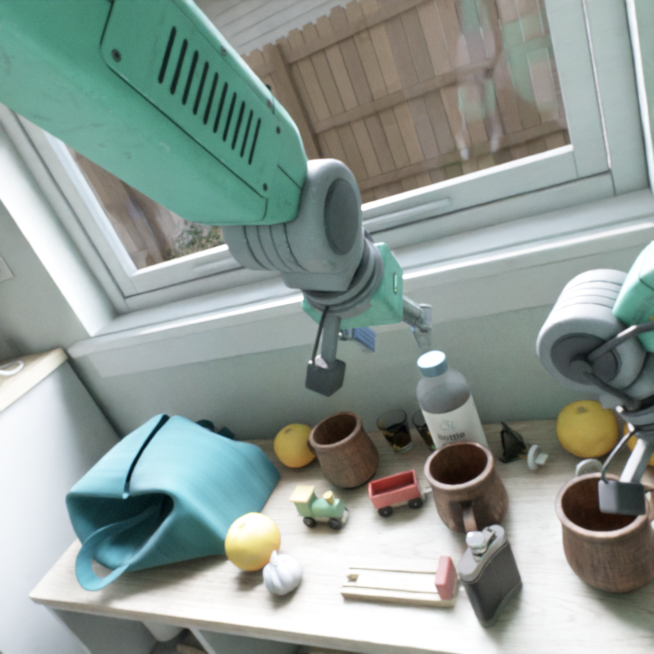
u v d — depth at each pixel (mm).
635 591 553
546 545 636
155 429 968
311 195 318
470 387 854
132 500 938
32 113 217
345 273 378
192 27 229
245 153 268
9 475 1009
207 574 801
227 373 1024
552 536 643
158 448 889
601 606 553
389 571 675
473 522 617
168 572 836
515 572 586
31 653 996
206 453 857
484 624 575
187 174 246
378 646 613
